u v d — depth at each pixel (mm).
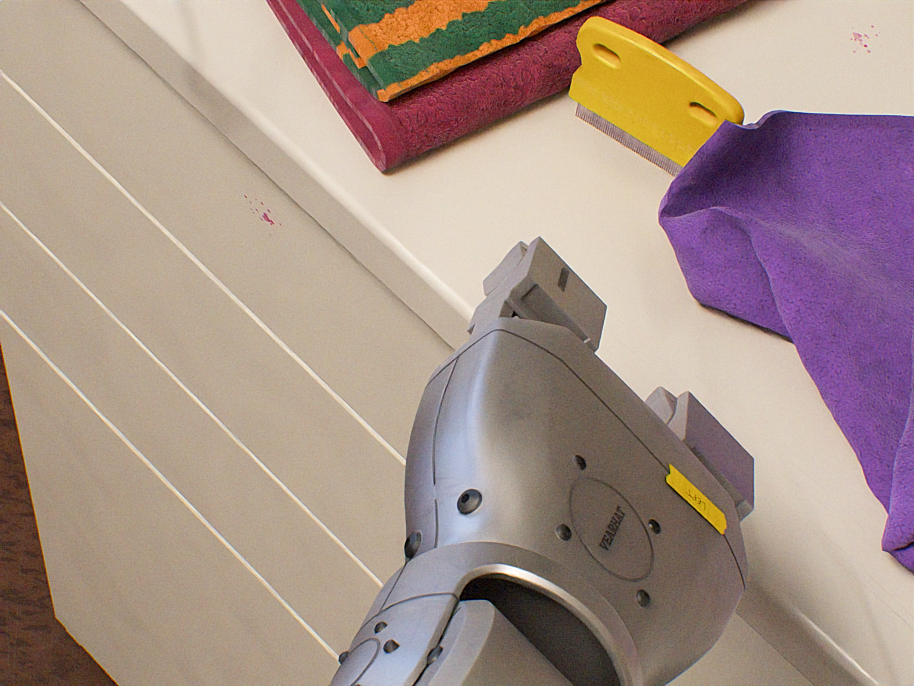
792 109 766
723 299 703
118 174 903
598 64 720
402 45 729
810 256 699
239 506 1046
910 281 723
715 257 701
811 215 737
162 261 925
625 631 421
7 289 1125
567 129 752
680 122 715
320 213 748
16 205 1031
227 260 867
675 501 475
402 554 915
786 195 738
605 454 465
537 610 430
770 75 773
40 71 900
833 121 754
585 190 739
